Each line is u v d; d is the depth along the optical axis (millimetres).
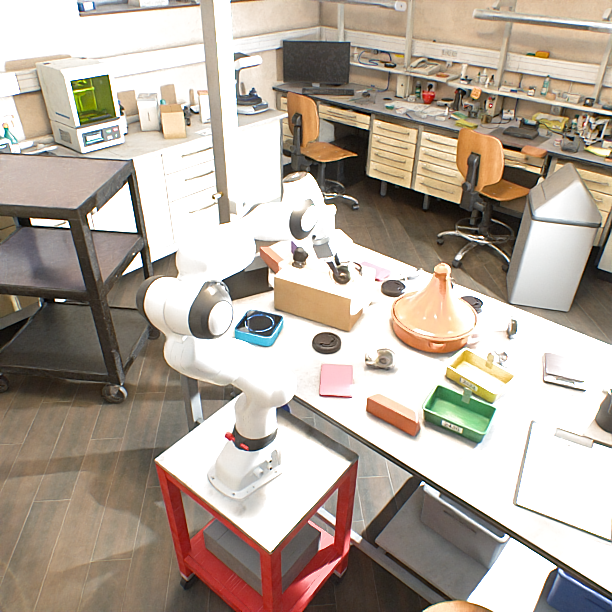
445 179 4057
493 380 1692
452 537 1838
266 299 2047
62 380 2819
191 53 3930
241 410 1396
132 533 2114
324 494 1477
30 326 2873
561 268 3248
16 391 2746
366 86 4832
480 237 3930
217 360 1162
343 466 1547
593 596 1542
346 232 4271
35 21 3127
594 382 1699
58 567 1997
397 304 1911
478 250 4068
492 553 1730
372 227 4353
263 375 1296
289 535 1393
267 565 1381
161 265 3799
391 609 1895
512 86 4049
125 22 3532
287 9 4540
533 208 3139
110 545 2072
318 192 1382
